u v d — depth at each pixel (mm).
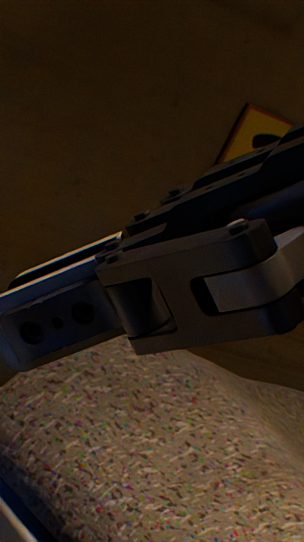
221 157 1163
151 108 1114
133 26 1069
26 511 986
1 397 1003
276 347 1300
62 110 1080
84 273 403
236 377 1118
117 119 1105
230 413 981
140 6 1062
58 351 415
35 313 404
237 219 374
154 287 378
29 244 1129
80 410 970
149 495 907
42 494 947
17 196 1101
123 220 1156
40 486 949
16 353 412
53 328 404
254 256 336
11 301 412
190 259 348
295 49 1144
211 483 914
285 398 1150
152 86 1104
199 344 362
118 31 1066
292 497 902
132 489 913
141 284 375
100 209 1141
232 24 1106
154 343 374
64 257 427
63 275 405
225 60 1120
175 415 968
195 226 382
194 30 1094
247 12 1106
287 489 909
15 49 1036
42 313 403
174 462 932
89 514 915
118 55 1076
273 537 865
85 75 1073
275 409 1116
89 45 1061
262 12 1112
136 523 894
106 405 972
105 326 400
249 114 1152
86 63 1068
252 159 400
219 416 972
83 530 916
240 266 337
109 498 913
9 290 417
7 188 1094
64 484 935
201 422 962
